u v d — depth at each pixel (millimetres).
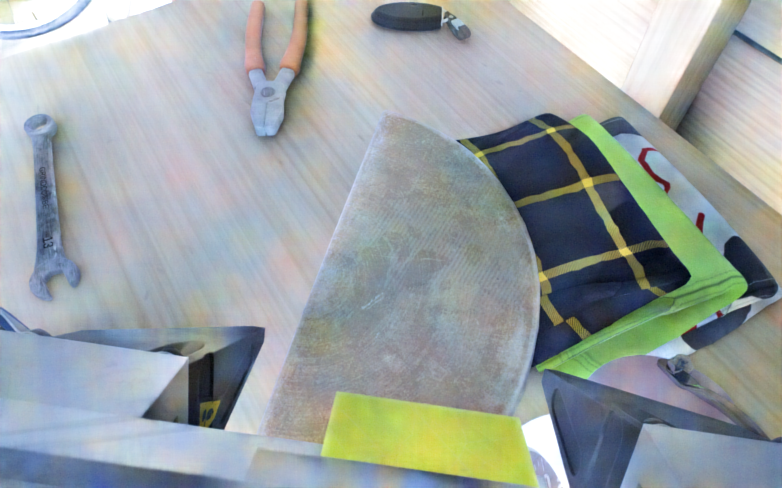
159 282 355
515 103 445
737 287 328
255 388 317
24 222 382
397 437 73
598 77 462
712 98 442
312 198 393
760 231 376
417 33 495
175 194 395
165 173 406
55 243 365
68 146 421
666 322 323
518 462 72
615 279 322
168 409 98
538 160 379
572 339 314
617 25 488
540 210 355
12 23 1991
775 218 382
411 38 491
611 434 120
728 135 445
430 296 160
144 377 96
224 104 446
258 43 469
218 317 342
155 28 500
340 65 471
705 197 392
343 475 65
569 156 372
